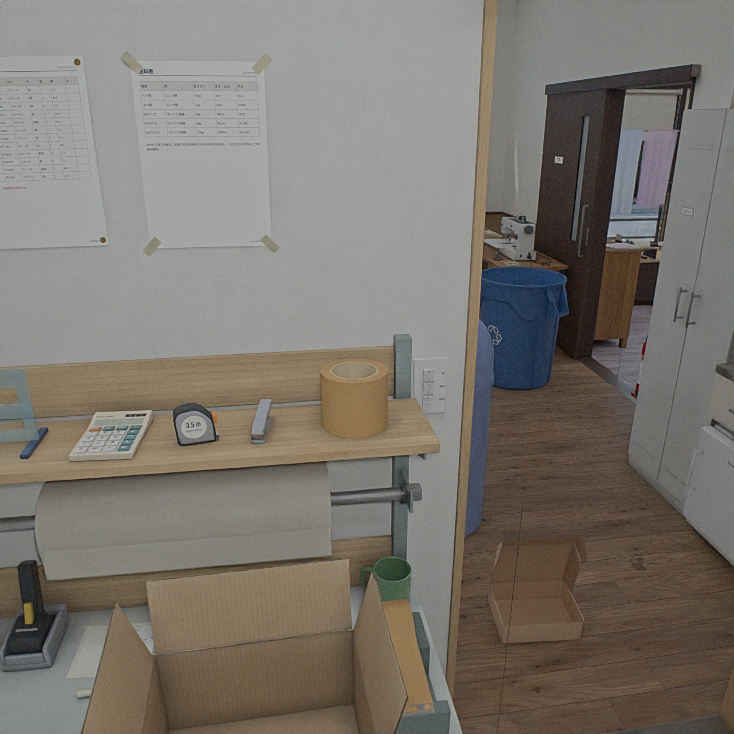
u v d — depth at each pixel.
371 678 0.878
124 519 1.044
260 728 1.022
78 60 0.950
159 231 1.062
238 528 1.071
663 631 2.316
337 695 1.051
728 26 3.137
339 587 0.986
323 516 1.087
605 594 2.508
